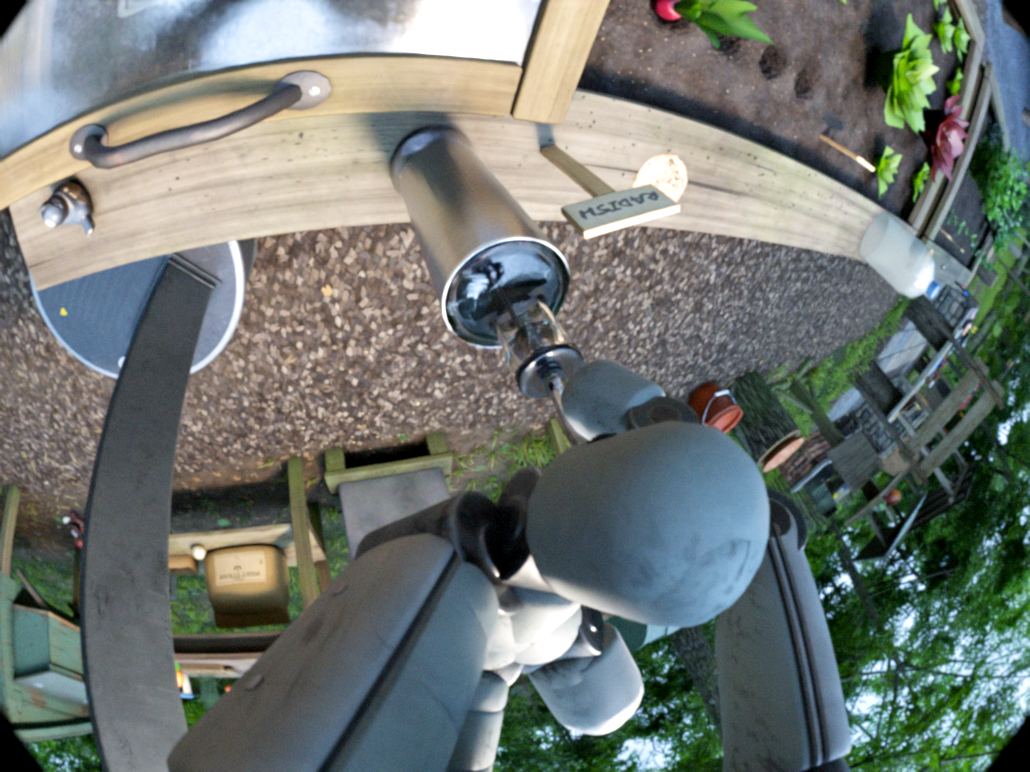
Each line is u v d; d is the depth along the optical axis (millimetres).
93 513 258
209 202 260
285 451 1394
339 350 1170
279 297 972
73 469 990
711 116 412
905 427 4066
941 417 2451
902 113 370
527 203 378
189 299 554
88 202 188
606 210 260
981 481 9354
